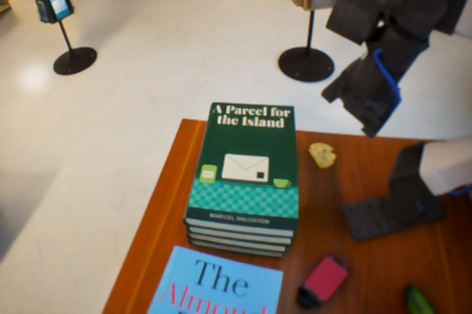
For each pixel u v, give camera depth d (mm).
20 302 973
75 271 1085
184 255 367
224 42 2353
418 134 1295
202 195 410
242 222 364
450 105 1377
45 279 1059
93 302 969
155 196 552
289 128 480
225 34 2449
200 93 1911
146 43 2537
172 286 333
